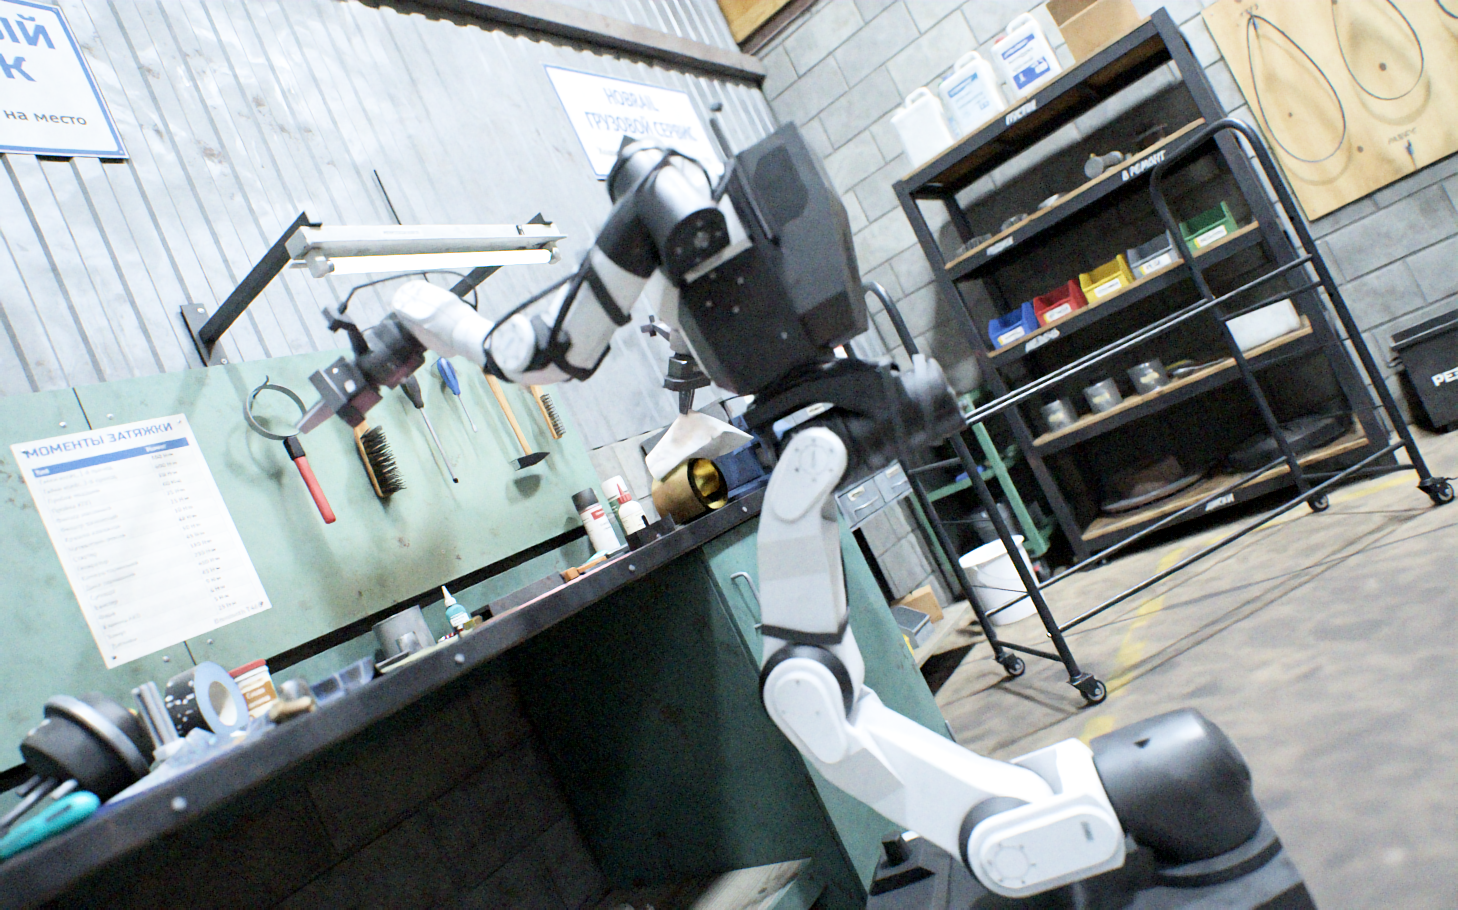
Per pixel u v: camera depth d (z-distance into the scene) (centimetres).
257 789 162.7
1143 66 363.7
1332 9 327.5
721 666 180.1
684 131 383.5
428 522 210.8
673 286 124.4
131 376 178.0
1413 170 332.0
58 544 153.8
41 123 183.0
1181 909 116.1
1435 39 321.2
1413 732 159.0
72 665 148.7
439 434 222.8
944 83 359.4
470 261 194.5
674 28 415.8
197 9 223.5
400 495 208.1
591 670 199.9
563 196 305.5
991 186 412.8
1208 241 321.4
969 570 347.4
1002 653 282.9
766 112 454.9
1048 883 124.0
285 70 236.3
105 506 161.6
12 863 83.2
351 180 239.9
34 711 142.6
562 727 208.9
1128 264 356.6
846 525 221.1
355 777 180.7
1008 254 406.4
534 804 208.2
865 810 183.3
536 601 139.3
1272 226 307.9
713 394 325.0
